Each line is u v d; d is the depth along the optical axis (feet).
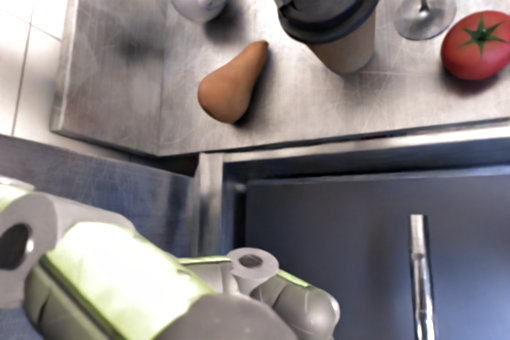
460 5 1.025
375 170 1.517
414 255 1.087
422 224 1.116
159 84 1.597
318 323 0.215
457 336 1.219
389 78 1.093
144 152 1.480
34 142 0.853
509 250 1.189
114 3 1.374
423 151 1.136
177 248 1.338
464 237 1.260
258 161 1.370
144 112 1.492
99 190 1.020
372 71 1.124
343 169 1.523
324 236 1.520
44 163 0.871
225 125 1.389
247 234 1.716
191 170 1.902
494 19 0.846
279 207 1.655
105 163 1.047
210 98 1.191
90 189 0.991
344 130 1.136
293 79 1.268
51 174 0.886
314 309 0.218
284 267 1.588
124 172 1.114
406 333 1.299
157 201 1.250
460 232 1.269
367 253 1.418
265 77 1.333
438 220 1.312
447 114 0.991
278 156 1.286
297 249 1.572
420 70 1.050
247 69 1.229
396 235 1.376
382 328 1.342
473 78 0.911
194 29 1.579
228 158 1.400
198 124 1.463
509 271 1.179
